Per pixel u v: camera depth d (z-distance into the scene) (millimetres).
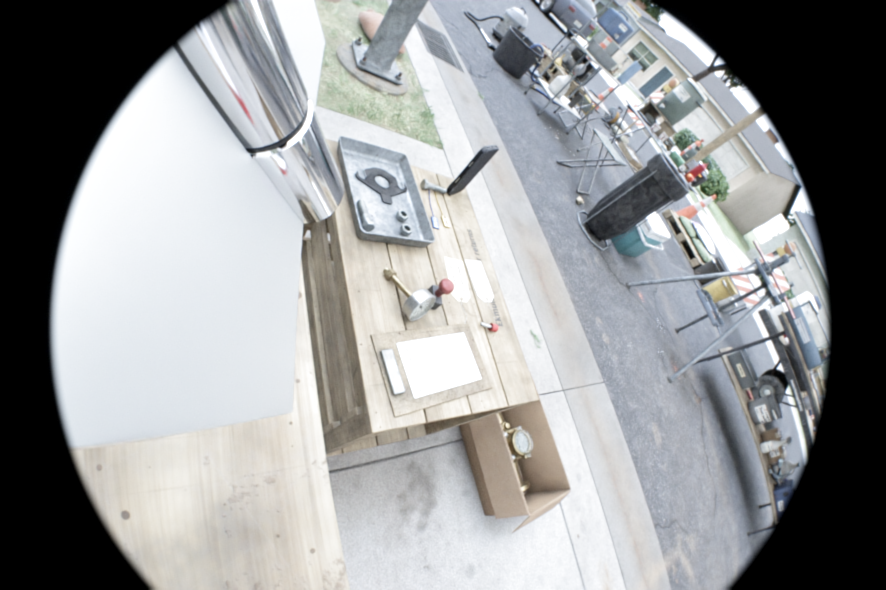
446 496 1041
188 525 140
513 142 2610
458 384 650
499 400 701
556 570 1148
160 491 139
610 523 1429
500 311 827
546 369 1607
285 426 185
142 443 143
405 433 1034
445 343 676
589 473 1481
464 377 666
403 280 690
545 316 1808
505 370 749
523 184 2359
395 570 864
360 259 650
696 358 2304
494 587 994
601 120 5476
